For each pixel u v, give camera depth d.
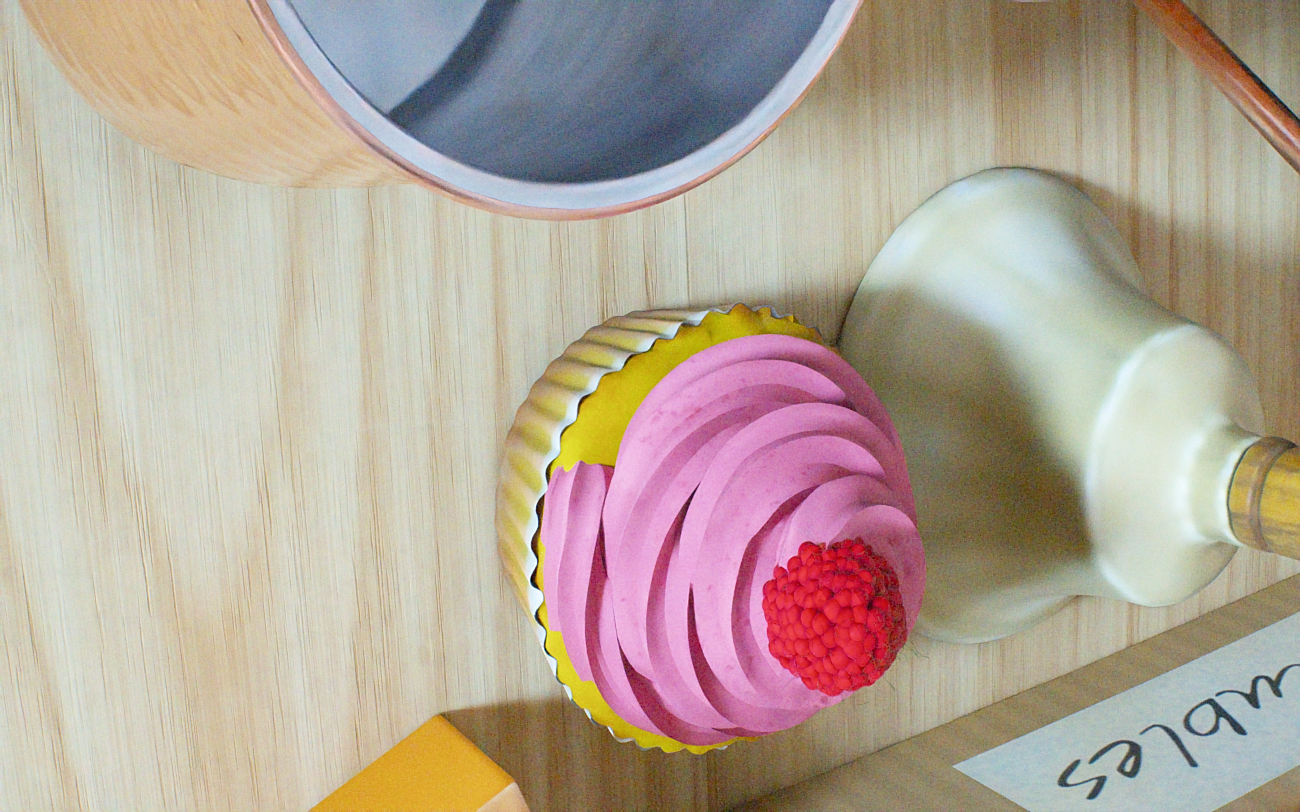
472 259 0.302
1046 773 0.342
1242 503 0.294
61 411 0.272
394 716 0.309
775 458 0.270
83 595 0.279
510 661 0.318
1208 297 0.387
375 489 0.300
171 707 0.289
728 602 0.267
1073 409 0.311
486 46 0.290
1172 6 0.332
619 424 0.285
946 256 0.337
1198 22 0.329
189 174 0.276
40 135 0.264
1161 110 0.371
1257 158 0.388
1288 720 0.348
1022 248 0.338
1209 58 0.325
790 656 0.261
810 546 0.262
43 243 0.267
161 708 0.288
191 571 0.287
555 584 0.284
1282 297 0.399
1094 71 0.361
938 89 0.342
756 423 0.275
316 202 0.287
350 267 0.292
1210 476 0.300
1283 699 0.356
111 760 0.285
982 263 0.336
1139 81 0.367
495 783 0.287
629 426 0.284
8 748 0.276
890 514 0.269
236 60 0.196
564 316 0.312
